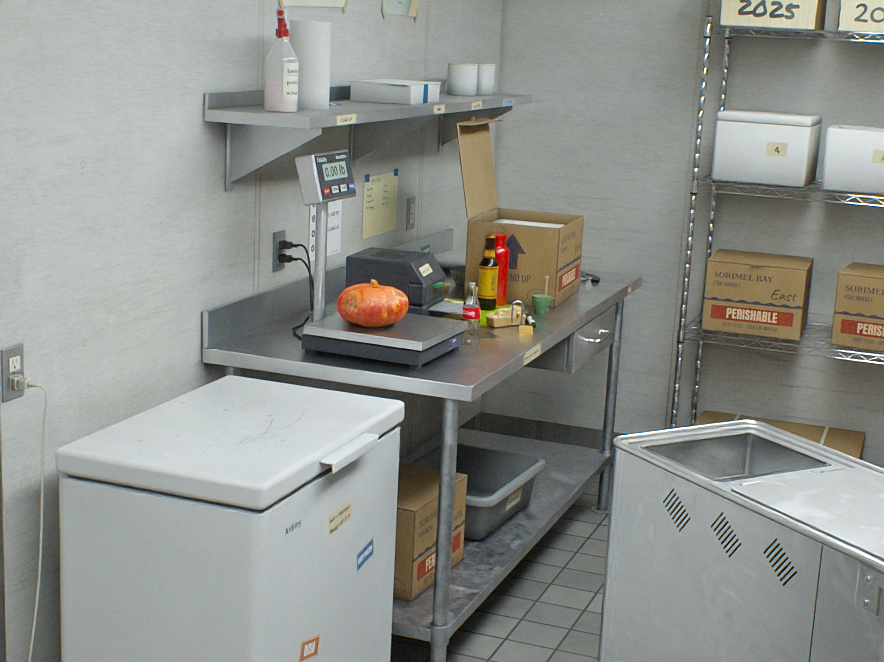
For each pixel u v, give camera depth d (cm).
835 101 519.8
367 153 438.0
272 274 399.6
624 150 552.0
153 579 290.6
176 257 349.6
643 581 297.7
